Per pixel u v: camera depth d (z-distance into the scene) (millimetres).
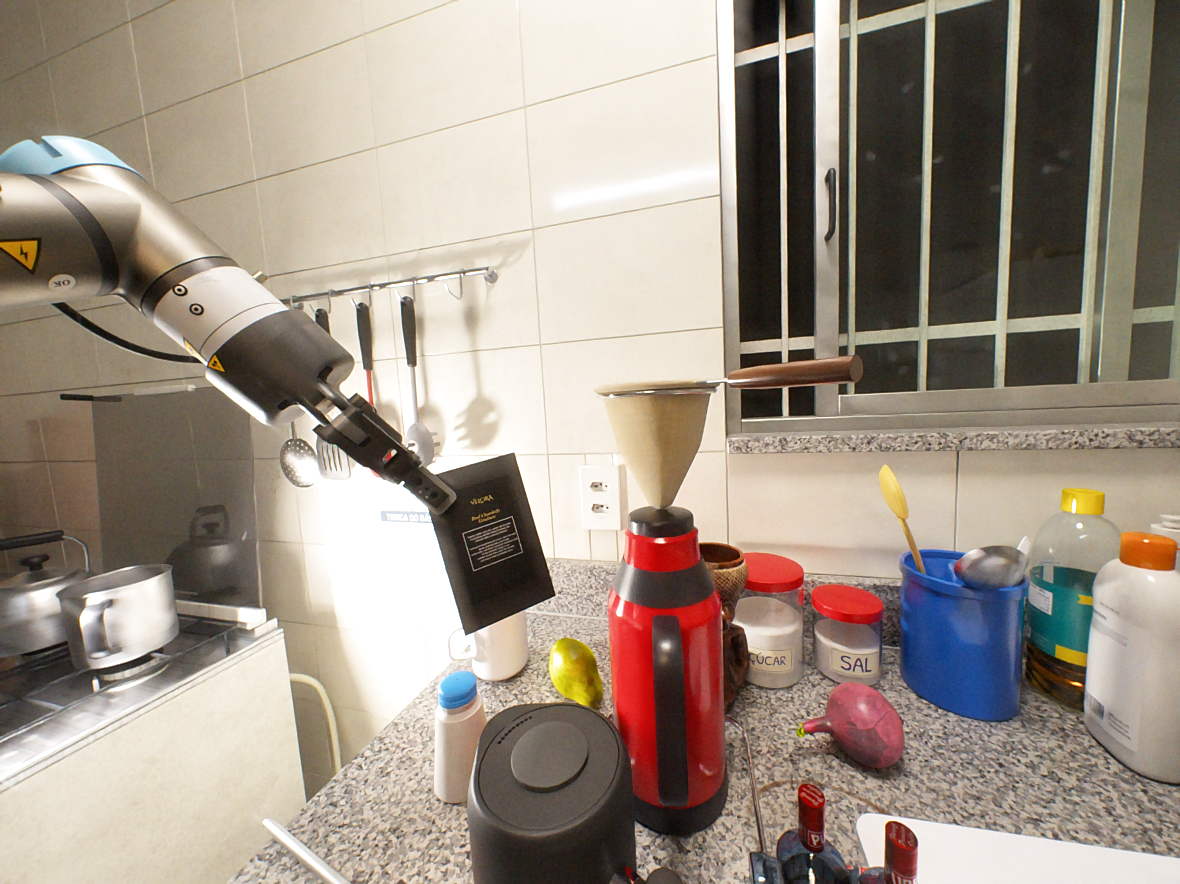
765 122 1649
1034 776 403
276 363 262
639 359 688
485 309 756
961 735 454
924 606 499
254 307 267
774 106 1635
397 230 788
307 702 998
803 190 1639
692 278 651
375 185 791
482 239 742
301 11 794
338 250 830
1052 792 387
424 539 846
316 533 930
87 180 233
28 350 1153
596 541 745
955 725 468
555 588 753
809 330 1687
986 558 413
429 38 728
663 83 632
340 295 795
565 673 516
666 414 342
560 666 522
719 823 374
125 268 239
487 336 760
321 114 806
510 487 353
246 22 831
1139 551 396
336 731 951
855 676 528
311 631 968
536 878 210
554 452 749
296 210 848
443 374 795
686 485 690
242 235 895
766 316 1725
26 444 1205
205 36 864
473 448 794
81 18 957
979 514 581
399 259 794
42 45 1003
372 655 924
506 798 233
